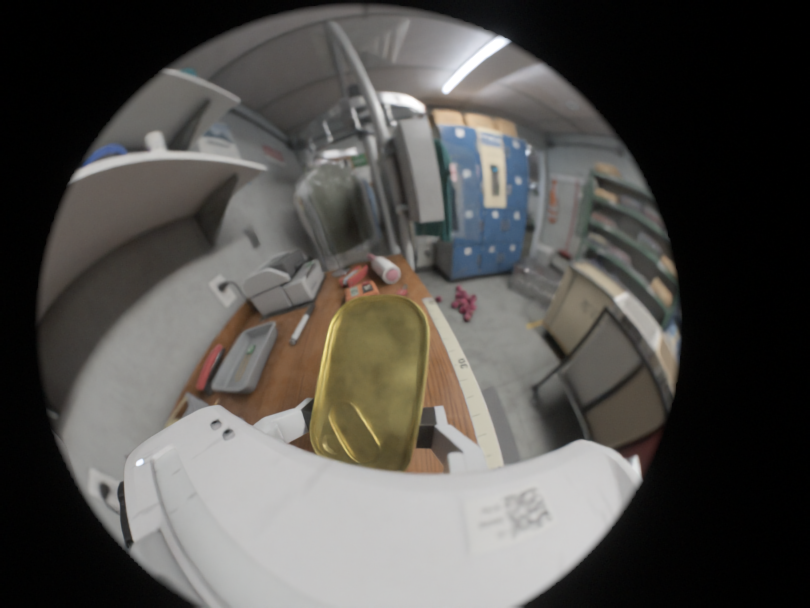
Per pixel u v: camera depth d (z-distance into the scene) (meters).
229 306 0.460
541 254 1.366
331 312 0.371
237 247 0.502
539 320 0.946
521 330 0.979
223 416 0.058
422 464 0.117
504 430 0.577
